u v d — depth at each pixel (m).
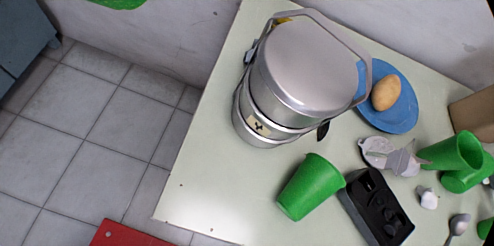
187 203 0.360
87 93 1.102
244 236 0.364
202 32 0.853
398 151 0.467
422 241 0.444
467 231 0.483
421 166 0.504
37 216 0.882
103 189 0.977
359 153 0.480
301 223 0.395
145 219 0.978
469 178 0.464
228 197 0.380
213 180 0.383
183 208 0.356
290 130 0.312
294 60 0.260
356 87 0.275
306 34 0.282
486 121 0.509
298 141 0.452
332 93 0.260
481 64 0.615
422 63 0.679
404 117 0.537
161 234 0.973
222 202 0.374
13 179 0.903
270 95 0.265
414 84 0.608
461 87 0.663
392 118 0.536
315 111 0.250
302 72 0.257
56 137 1.000
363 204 0.384
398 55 0.634
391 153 0.465
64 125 1.025
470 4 0.492
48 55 1.117
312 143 0.459
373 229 0.380
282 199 0.362
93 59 1.169
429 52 0.639
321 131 0.464
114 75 1.168
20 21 0.861
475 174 0.465
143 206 0.993
